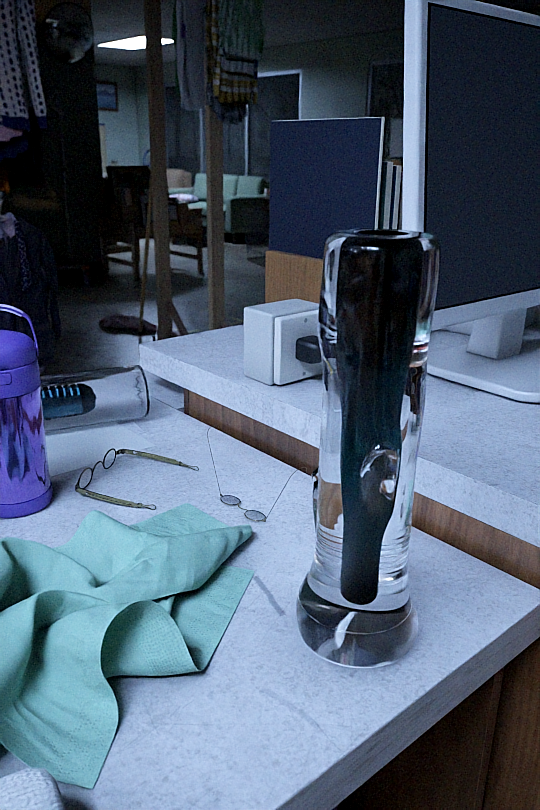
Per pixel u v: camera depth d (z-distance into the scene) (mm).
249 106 9628
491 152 740
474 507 632
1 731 409
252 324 858
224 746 428
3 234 2923
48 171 6376
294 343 848
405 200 688
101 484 758
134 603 482
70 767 410
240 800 393
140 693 469
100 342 4473
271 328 834
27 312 3113
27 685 466
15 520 683
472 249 751
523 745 649
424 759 719
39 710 450
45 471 699
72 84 6307
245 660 500
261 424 850
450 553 636
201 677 484
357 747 431
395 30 7539
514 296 824
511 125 753
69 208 6602
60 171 6449
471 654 509
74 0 6121
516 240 802
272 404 825
